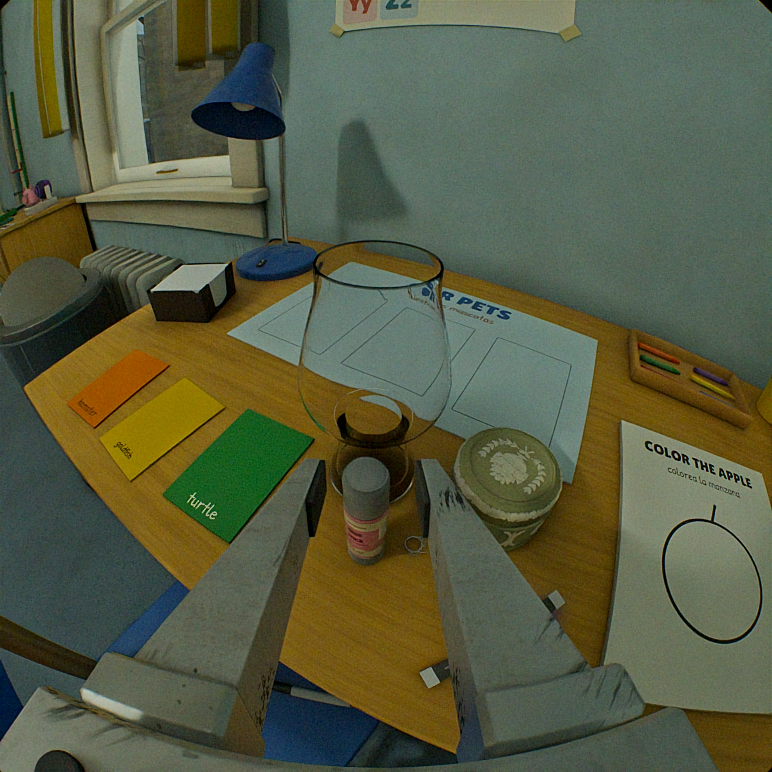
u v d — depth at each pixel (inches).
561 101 15.42
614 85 13.29
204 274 19.05
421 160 21.78
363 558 9.24
